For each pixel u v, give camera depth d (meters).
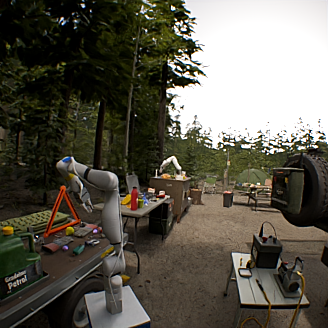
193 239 2.730
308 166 1.316
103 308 0.712
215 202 5.976
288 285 0.747
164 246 2.429
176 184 3.555
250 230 3.137
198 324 1.019
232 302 1.245
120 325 0.616
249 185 5.097
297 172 1.336
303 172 1.331
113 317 0.661
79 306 0.824
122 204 1.900
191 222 3.639
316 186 1.187
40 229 1.162
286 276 0.797
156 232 2.898
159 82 12.060
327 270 1.424
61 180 3.710
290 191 1.363
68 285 0.711
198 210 4.733
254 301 0.745
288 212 1.365
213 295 1.365
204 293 1.401
